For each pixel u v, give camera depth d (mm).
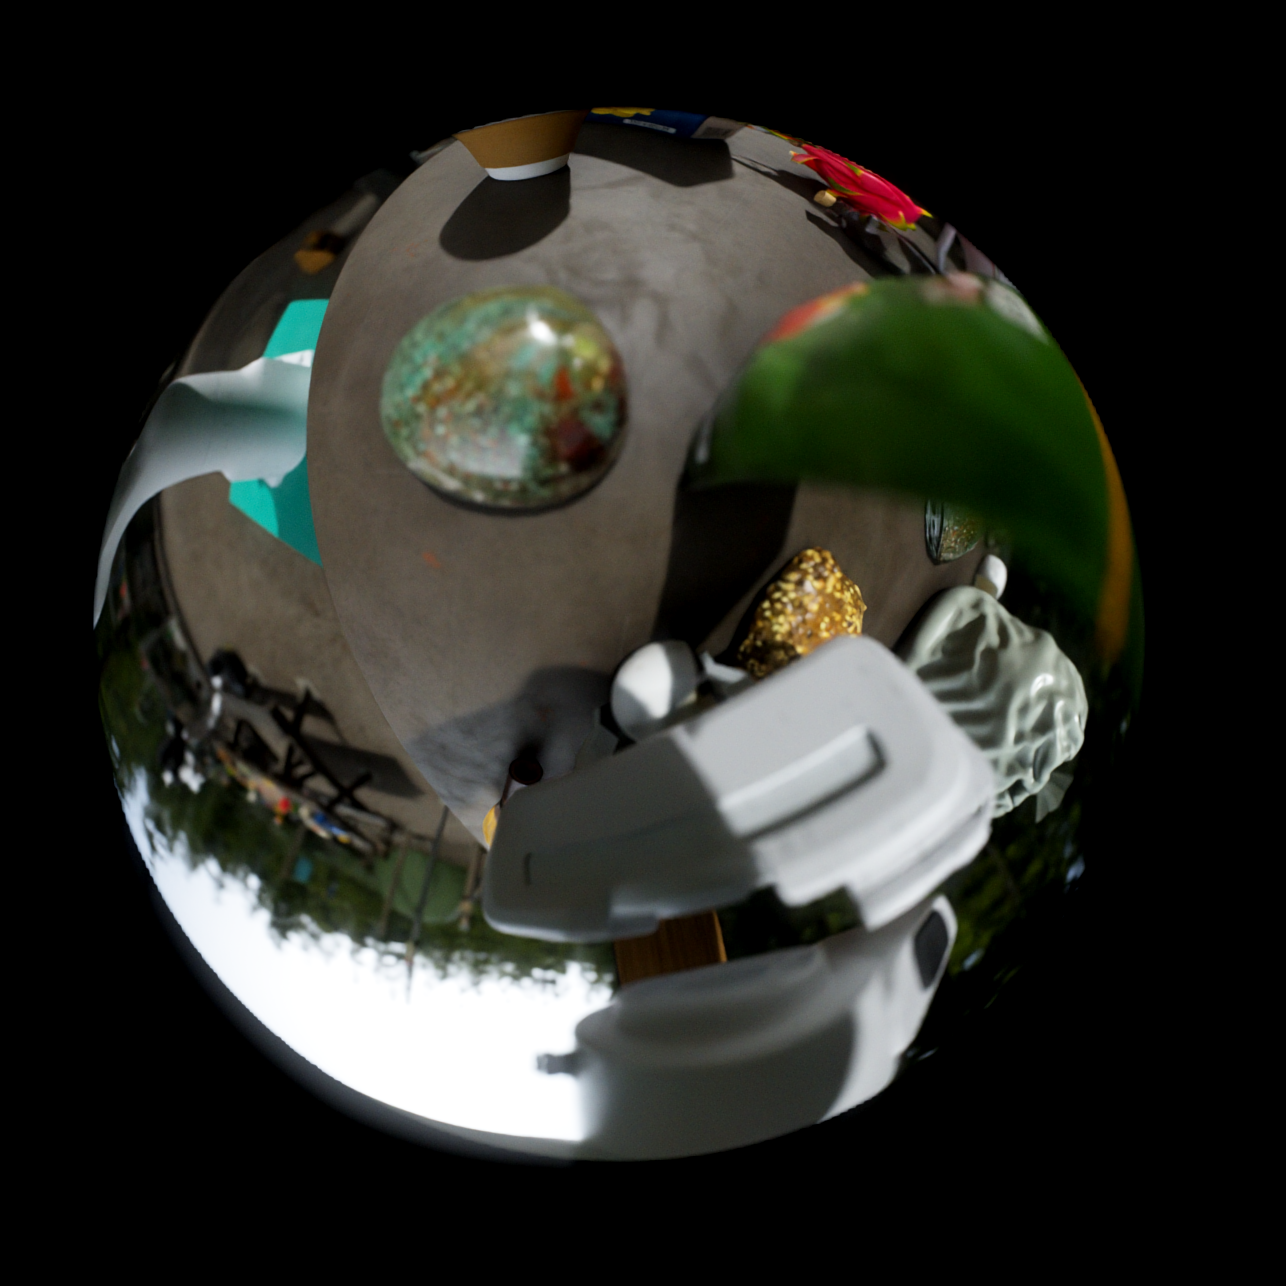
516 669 149
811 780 58
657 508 111
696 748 88
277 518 163
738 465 68
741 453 63
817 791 55
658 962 78
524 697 161
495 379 53
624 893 52
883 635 179
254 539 613
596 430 75
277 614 873
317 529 85
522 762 192
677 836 69
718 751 82
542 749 193
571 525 111
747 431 55
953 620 135
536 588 125
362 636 123
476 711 164
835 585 114
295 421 101
